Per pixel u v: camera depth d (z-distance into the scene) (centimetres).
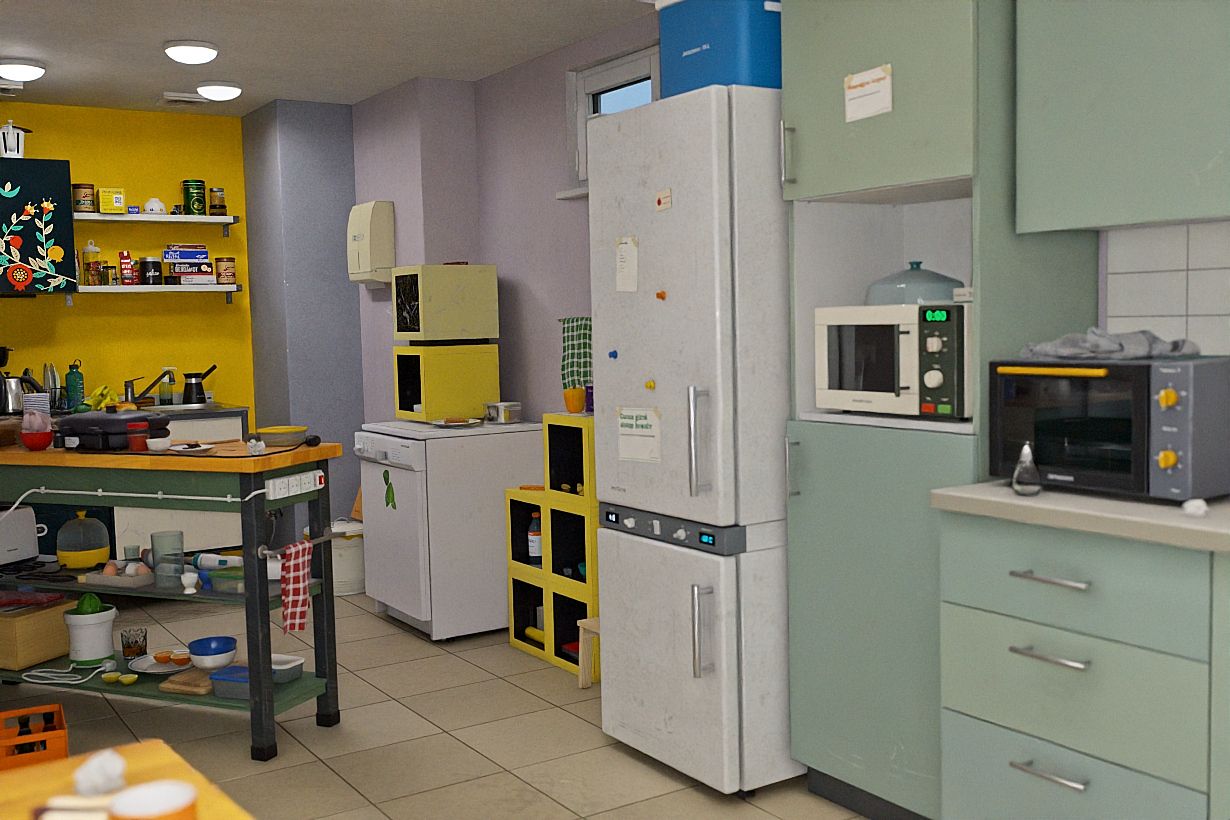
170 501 364.4
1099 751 227.4
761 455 314.2
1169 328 271.4
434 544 477.9
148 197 602.0
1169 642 214.0
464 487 483.7
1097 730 227.5
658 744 338.1
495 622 494.4
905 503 281.5
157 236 605.2
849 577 298.6
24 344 575.1
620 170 336.4
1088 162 249.3
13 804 138.9
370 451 505.9
